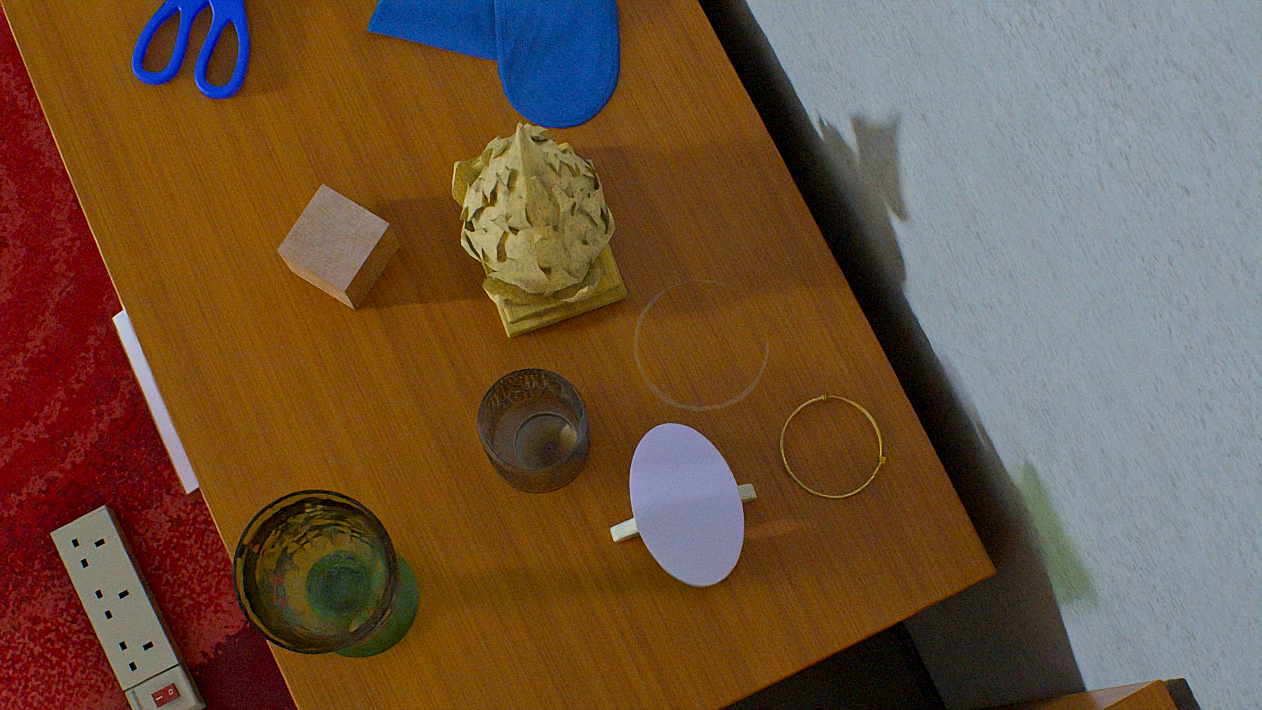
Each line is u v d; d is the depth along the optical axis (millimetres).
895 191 1108
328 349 1184
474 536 1159
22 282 1888
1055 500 1075
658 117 1217
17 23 1232
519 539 1159
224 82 1222
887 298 1248
